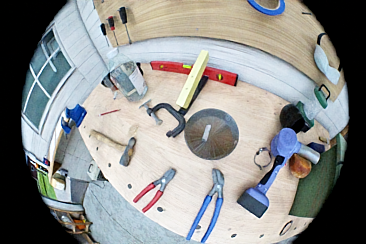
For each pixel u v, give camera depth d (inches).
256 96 13.86
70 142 26.04
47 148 11.62
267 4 3.20
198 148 10.94
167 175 9.77
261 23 6.06
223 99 14.36
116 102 17.67
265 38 7.41
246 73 14.32
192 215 7.48
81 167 32.07
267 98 13.37
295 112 7.56
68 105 23.17
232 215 6.69
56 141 13.25
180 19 10.55
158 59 21.17
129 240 19.34
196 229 6.37
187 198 8.65
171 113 13.66
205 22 9.78
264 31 6.71
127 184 9.86
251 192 6.02
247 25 7.43
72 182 36.71
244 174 8.97
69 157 24.89
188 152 11.32
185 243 20.88
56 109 17.19
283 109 9.49
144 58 22.62
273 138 9.22
